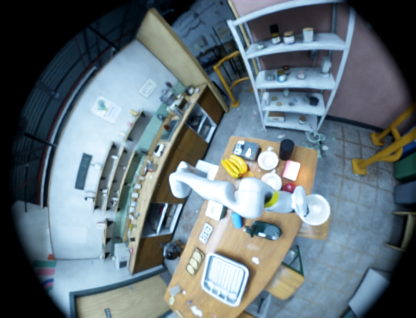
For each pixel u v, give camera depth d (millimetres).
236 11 397
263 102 1267
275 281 489
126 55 811
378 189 443
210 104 1880
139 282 1113
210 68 4378
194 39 3570
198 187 311
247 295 382
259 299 782
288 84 729
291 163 519
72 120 609
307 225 548
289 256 891
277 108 1121
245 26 524
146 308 692
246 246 532
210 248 643
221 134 2194
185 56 1115
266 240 488
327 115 1023
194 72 1420
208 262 554
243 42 3190
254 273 435
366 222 458
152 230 1666
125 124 1253
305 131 1268
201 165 1125
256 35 592
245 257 506
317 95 837
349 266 391
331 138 1005
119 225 1417
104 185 1164
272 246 457
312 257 728
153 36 764
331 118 1012
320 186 974
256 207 204
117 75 870
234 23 383
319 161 1058
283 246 425
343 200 741
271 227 465
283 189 505
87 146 867
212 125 2273
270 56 766
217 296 407
